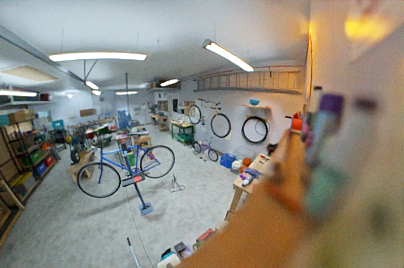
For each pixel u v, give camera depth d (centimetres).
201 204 165.6
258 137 227.0
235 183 106.4
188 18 78.5
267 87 177.2
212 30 100.3
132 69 234.3
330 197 6.4
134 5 50.0
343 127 6.5
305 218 8.2
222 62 218.4
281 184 15.7
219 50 103.1
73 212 94.1
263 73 185.2
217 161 305.2
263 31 84.8
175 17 75.8
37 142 130.2
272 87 169.4
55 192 109.2
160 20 77.7
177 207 157.9
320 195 7.8
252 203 13.0
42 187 99.9
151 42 121.9
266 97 194.2
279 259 5.0
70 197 117.5
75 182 157.8
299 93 140.5
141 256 73.9
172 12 67.9
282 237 7.1
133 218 124.7
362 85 7.3
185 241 101.9
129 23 71.6
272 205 11.9
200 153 353.3
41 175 117.7
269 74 176.0
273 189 13.8
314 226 6.6
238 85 239.8
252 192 15.1
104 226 96.9
